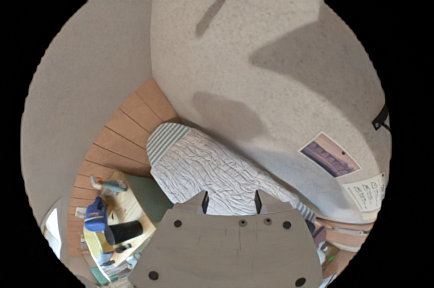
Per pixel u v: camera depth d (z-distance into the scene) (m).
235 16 0.071
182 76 0.290
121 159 0.552
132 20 0.089
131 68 0.254
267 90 0.151
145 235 0.382
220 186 0.400
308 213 0.257
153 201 0.618
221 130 0.448
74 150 0.216
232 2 0.051
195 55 0.183
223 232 0.052
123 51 0.159
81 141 0.245
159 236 0.051
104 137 0.397
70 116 0.131
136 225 0.374
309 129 0.135
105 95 0.240
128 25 0.095
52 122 0.069
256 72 0.137
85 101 0.164
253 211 0.331
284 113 0.160
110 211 0.449
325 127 0.103
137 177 0.714
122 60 0.186
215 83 0.229
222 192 0.389
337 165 0.110
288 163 0.264
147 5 0.070
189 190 0.419
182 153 0.498
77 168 0.286
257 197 0.096
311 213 0.251
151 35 0.177
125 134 0.500
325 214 0.242
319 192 0.213
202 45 0.149
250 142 0.349
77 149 0.236
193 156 0.479
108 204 0.434
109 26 0.061
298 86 0.102
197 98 0.355
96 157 0.394
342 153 0.088
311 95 0.094
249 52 0.114
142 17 0.098
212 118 0.411
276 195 0.333
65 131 0.132
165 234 0.053
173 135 0.557
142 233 0.381
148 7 0.078
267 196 0.089
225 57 0.149
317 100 0.091
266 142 0.277
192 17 0.097
